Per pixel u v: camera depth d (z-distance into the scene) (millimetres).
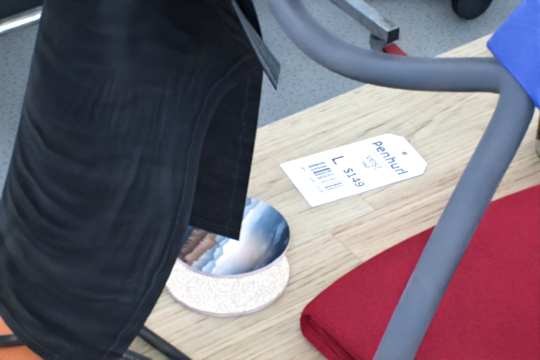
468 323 865
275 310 901
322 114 1054
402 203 979
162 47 644
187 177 677
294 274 926
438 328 860
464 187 292
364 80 319
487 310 873
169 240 677
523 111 289
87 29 603
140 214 661
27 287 681
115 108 629
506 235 922
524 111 289
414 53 2734
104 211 650
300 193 986
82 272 667
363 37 2773
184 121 669
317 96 2628
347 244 948
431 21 2817
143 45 633
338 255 939
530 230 927
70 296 676
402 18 2824
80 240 656
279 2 337
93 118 624
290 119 1049
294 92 2636
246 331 887
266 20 2814
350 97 1070
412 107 1061
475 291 885
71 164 634
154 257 676
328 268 930
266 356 871
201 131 679
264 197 983
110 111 628
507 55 289
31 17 2426
